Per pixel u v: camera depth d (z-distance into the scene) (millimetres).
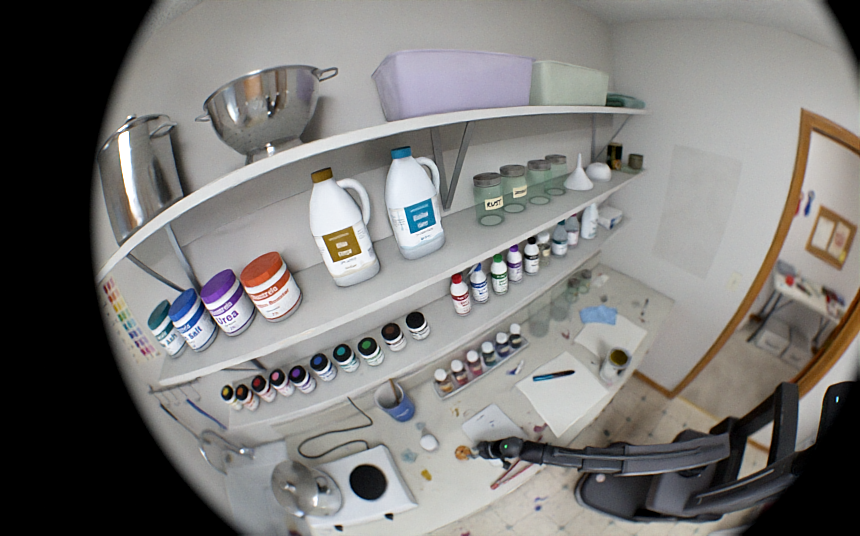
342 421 661
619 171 1009
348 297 408
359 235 421
